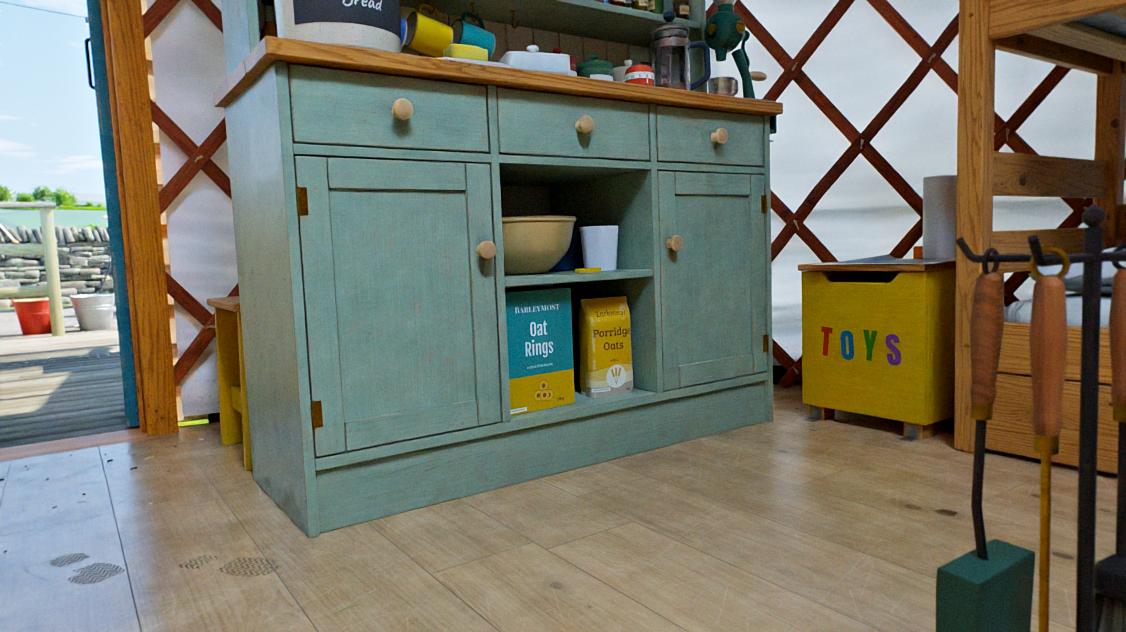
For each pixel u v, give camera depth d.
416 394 1.404
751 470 1.581
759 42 2.413
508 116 1.481
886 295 1.800
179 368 2.149
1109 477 1.459
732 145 1.860
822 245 2.405
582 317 1.734
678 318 1.793
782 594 1.023
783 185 2.442
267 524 1.369
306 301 1.269
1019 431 1.577
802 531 1.240
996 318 0.636
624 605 1.007
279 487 1.446
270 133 1.281
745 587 1.047
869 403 1.862
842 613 0.966
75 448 1.995
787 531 1.243
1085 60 1.884
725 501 1.397
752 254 1.925
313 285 1.274
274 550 1.245
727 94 1.872
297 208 1.249
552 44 2.045
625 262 1.812
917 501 1.362
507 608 1.011
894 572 1.078
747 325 1.939
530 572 1.121
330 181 1.282
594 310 1.723
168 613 1.038
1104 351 1.436
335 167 1.286
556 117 1.548
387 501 1.383
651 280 1.738
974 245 1.604
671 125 1.737
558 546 1.215
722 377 1.882
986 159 1.588
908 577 1.061
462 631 0.955
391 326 1.368
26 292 5.202
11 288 5.153
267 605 1.049
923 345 1.733
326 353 1.293
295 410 1.295
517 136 1.495
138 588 1.122
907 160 2.368
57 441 2.075
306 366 1.272
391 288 1.364
